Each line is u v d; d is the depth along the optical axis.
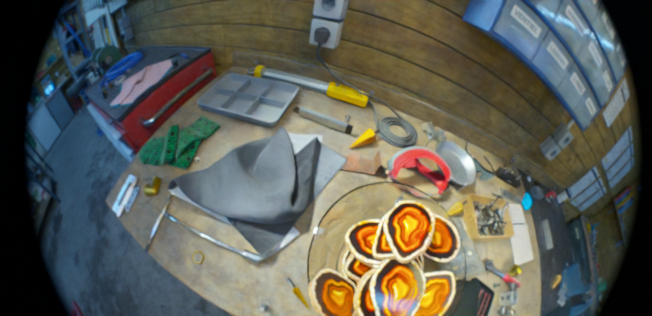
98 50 0.355
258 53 0.563
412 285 0.193
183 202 0.274
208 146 0.363
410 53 0.443
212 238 0.245
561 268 0.252
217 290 0.203
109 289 0.378
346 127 0.443
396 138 0.470
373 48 0.472
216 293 0.199
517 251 0.312
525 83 0.343
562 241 0.336
